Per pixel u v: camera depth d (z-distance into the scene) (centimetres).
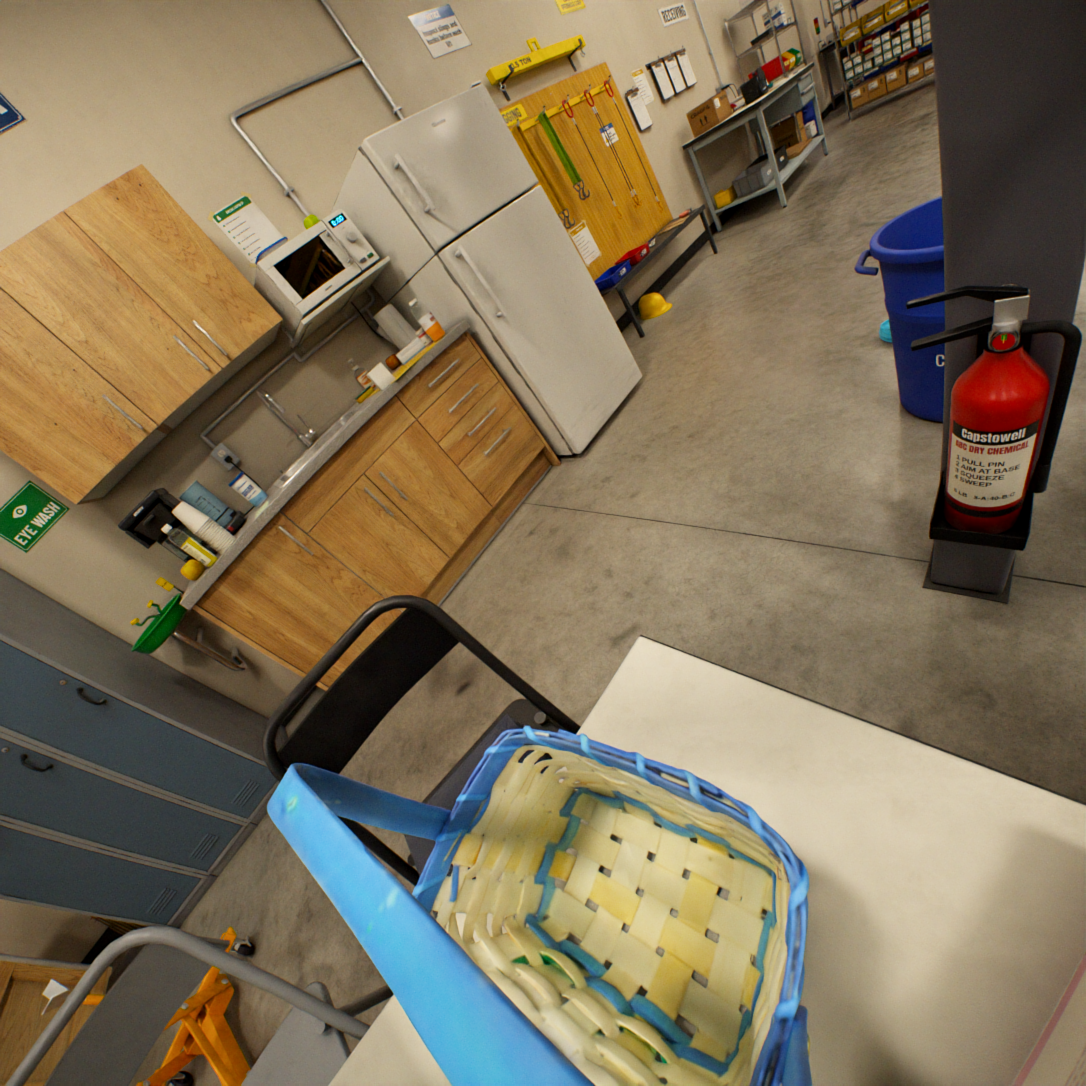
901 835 19.2
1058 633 65.8
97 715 127.0
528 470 224.4
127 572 160.1
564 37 242.6
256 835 164.9
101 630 154.0
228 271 141.6
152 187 120.6
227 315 144.7
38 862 117.9
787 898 15.8
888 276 94.6
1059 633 65.7
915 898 17.3
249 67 148.7
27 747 114.4
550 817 27.4
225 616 140.9
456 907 22.0
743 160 403.8
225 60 142.8
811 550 111.0
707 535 137.6
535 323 185.2
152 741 139.2
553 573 171.2
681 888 23.3
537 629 154.8
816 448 133.2
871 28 352.3
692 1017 18.6
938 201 92.0
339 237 155.7
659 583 136.3
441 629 71.2
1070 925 13.6
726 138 378.4
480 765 24.2
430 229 147.6
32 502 135.5
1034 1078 11.0
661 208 319.8
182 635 158.8
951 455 54.3
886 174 255.5
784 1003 11.3
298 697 61.2
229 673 192.6
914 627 83.0
